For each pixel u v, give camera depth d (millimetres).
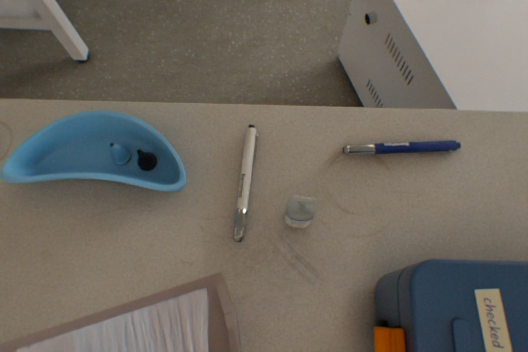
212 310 439
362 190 484
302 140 503
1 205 477
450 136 506
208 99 1414
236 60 1463
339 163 494
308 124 510
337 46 1482
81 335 421
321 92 1424
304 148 500
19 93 1419
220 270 455
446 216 475
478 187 486
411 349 323
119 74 1443
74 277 452
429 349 316
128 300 445
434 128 509
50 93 1419
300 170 491
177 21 1513
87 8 1530
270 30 1502
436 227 471
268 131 507
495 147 501
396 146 488
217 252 461
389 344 335
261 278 452
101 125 487
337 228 470
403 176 489
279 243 464
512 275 333
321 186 485
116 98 1414
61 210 475
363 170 492
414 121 512
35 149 476
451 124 511
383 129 508
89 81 1434
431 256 460
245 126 509
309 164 494
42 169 488
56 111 514
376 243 465
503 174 491
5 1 1254
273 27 1506
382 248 463
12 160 459
